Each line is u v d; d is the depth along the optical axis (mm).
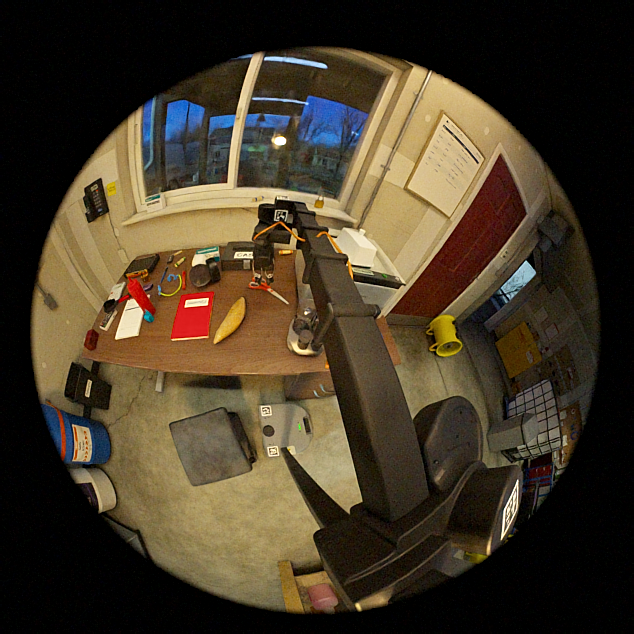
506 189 360
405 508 65
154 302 492
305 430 964
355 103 681
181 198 517
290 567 300
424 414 142
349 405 128
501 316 2522
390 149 414
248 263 661
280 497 728
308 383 740
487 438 1232
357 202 685
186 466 445
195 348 462
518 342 2035
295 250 898
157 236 570
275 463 870
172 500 439
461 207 626
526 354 1779
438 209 667
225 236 735
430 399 1431
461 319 1906
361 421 110
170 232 590
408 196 635
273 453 793
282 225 346
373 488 86
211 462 506
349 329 145
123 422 581
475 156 278
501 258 938
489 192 456
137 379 820
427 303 1571
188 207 502
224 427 623
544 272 932
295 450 834
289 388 892
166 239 612
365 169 543
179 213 527
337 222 784
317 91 530
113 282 627
